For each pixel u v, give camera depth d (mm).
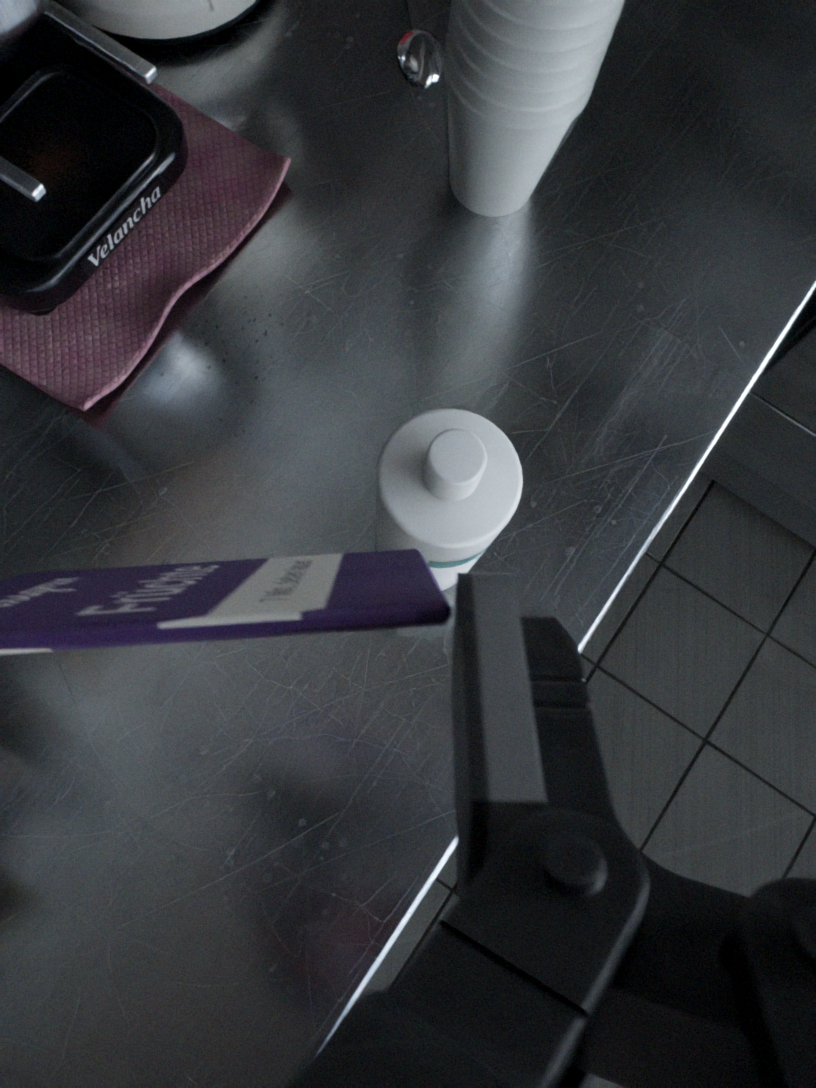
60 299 481
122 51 418
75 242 465
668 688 1395
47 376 492
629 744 1371
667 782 1361
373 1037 55
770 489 1350
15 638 100
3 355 494
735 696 1400
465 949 65
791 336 1094
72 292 484
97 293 507
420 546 370
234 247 518
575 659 99
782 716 1398
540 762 81
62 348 498
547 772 85
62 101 489
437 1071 53
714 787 1364
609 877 70
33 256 465
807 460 1214
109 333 501
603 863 69
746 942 65
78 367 494
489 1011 61
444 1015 61
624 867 71
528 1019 61
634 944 71
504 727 84
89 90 491
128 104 484
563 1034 60
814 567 1460
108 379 491
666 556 1448
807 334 1016
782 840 1353
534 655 99
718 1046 67
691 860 1337
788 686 1410
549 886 69
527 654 99
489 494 365
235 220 522
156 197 498
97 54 501
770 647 1423
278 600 110
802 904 68
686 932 71
